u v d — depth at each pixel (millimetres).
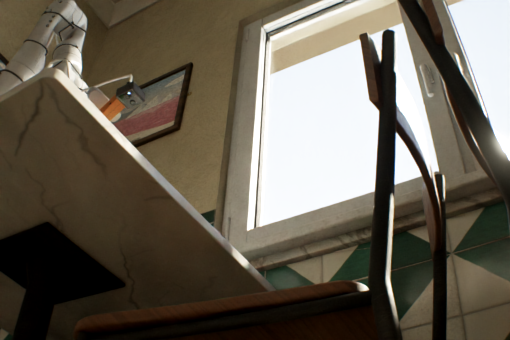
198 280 1099
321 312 569
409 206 1272
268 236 1413
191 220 963
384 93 728
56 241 1019
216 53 2245
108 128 827
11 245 1040
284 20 2205
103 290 1136
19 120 812
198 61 2278
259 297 601
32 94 774
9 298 1213
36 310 1002
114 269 1089
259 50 2123
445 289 887
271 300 594
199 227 976
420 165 788
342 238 1347
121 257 1057
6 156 870
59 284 1070
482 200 1209
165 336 627
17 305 1235
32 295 1021
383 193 624
